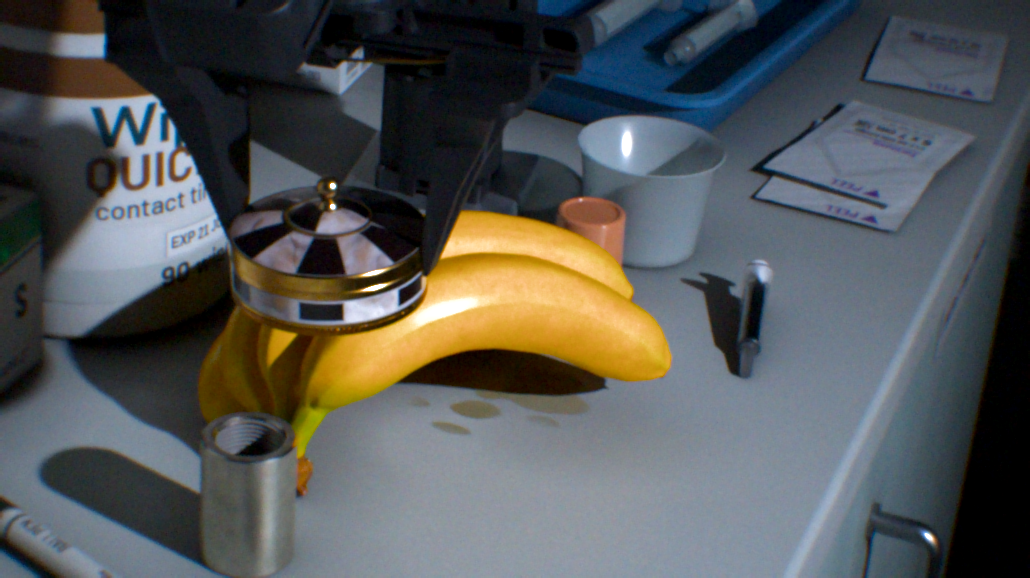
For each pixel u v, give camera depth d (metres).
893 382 0.970
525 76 0.697
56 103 0.880
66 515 0.820
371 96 1.204
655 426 0.912
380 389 0.826
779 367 0.965
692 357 0.967
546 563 0.817
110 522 0.818
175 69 0.713
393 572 0.804
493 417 0.908
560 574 0.811
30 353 0.908
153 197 0.911
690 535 0.841
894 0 1.415
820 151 1.165
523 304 0.837
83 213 0.904
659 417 0.919
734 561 0.827
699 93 1.235
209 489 0.781
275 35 0.620
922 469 1.315
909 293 1.040
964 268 1.262
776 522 0.854
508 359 0.953
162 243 0.924
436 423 0.900
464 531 0.832
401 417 0.903
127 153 0.896
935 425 1.326
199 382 0.880
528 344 0.854
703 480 0.877
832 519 0.884
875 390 0.954
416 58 1.040
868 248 1.080
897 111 1.244
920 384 1.190
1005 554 2.467
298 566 0.803
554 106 1.190
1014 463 2.647
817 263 1.061
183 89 0.723
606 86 1.158
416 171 1.056
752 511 0.859
